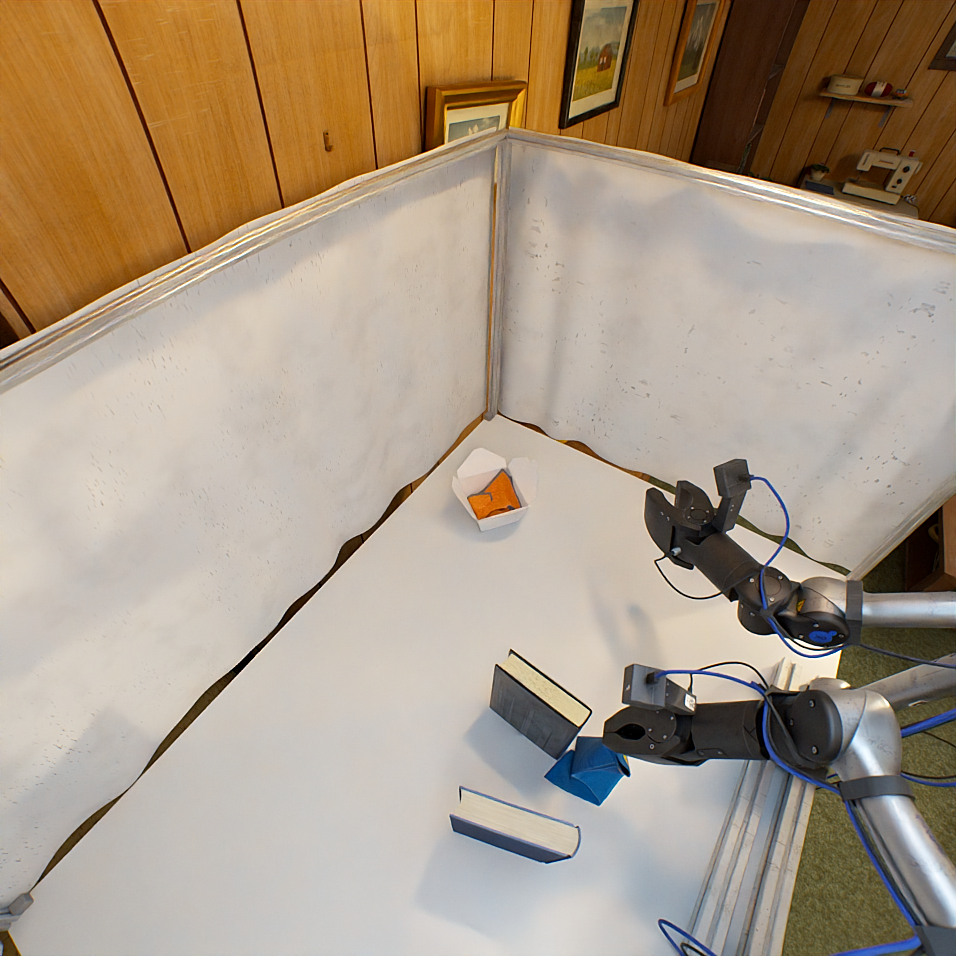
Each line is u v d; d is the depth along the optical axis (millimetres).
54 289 534
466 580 1089
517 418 1408
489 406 1400
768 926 653
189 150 595
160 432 612
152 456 613
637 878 723
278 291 684
